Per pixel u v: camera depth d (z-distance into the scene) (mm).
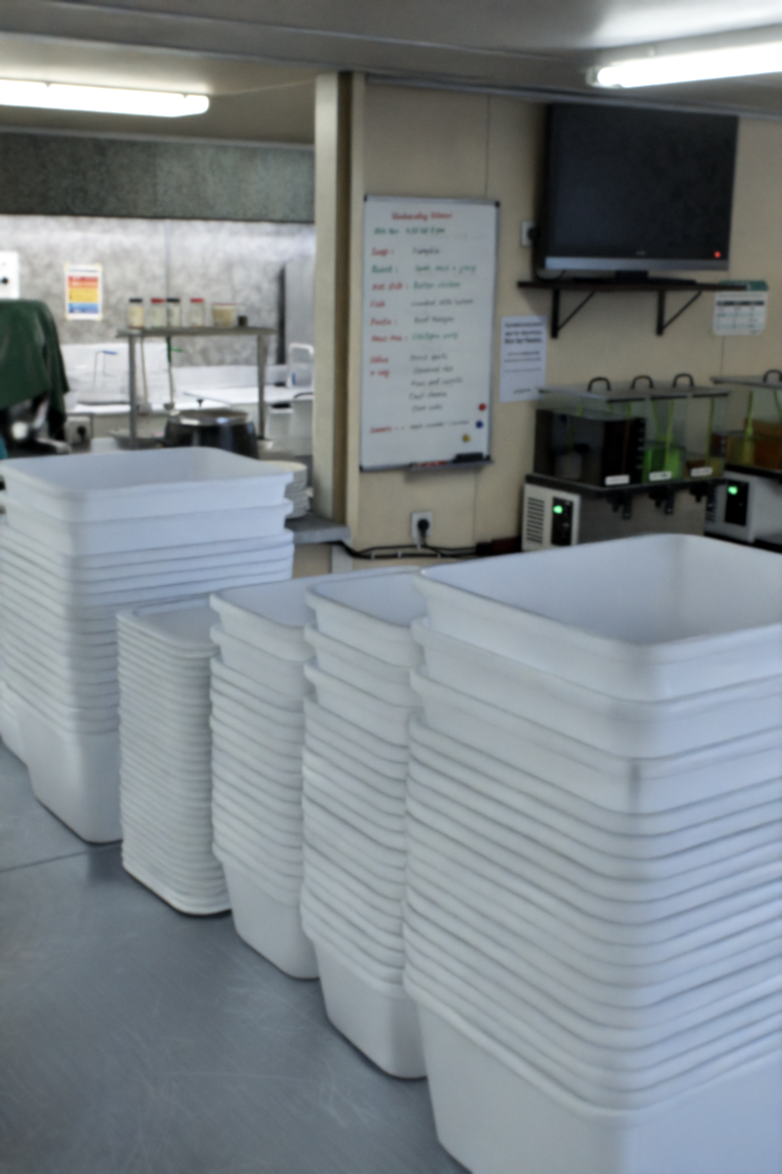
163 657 1002
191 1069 843
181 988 934
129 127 6984
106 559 1080
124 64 4401
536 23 3401
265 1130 787
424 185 4735
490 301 4968
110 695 1105
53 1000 916
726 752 623
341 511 4796
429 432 4938
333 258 4596
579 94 4981
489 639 668
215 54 4047
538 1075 667
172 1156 763
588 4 3116
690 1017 648
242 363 9031
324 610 811
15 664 1189
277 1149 771
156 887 1063
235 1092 822
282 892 916
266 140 7702
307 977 946
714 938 644
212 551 1129
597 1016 631
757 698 628
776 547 5368
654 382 5286
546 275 5098
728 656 619
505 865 667
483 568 738
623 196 4985
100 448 6438
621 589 796
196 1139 778
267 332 6472
